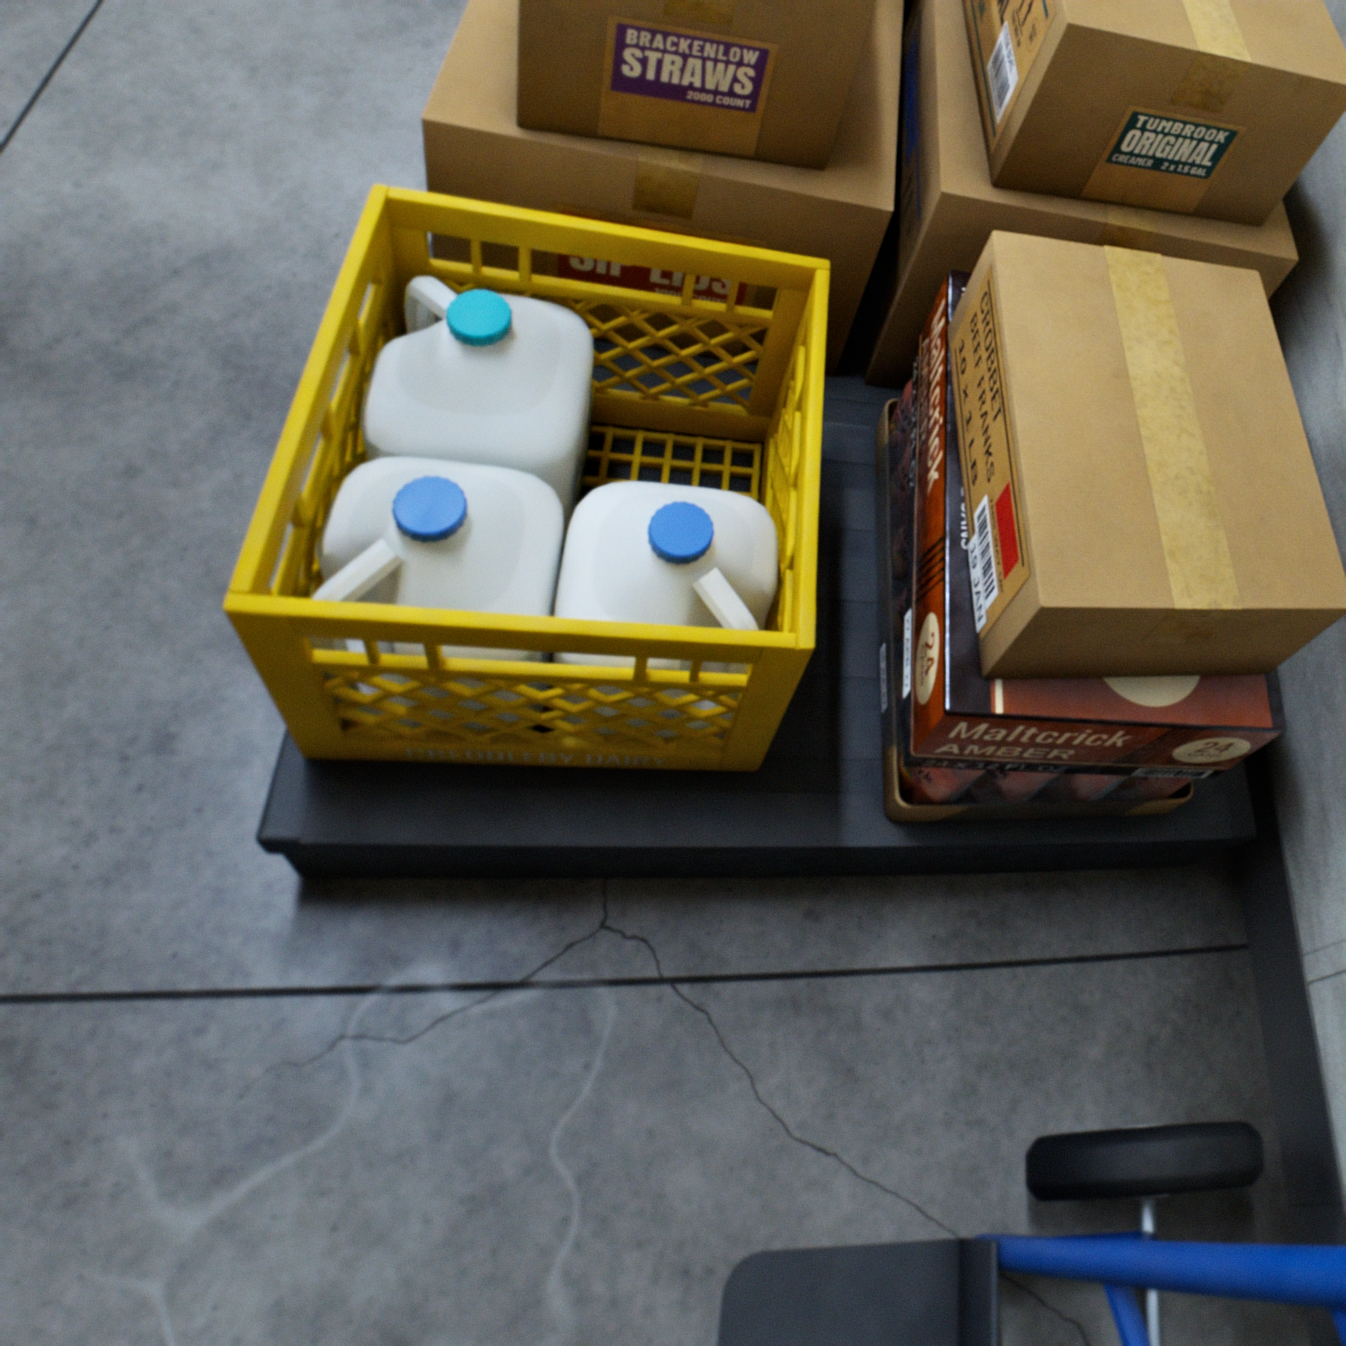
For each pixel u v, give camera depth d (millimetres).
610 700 769
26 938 761
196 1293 699
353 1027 818
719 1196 857
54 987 754
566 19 808
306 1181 756
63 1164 705
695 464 1051
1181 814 1068
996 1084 990
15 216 1040
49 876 787
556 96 863
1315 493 855
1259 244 1120
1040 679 813
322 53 1297
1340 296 1192
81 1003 755
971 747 835
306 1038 802
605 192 936
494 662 705
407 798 807
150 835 828
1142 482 793
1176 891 1167
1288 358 1271
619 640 682
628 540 764
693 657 715
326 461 728
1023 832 995
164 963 789
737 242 1004
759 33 857
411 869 861
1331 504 1153
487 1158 808
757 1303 823
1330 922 1048
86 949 773
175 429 1000
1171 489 800
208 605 934
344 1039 812
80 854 802
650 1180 844
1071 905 1113
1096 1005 1067
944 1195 922
